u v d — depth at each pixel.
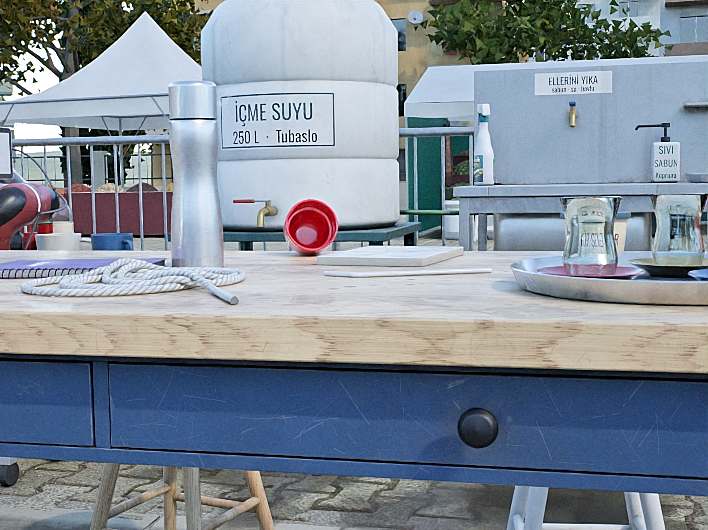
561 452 0.825
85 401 0.923
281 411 0.879
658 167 3.117
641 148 3.315
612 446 0.814
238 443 0.891
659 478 0.810
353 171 3.184
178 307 0.897
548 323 0.780
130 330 0.865
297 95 3.112
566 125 3.365
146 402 0.909
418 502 2.676
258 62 3.123
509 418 0.832
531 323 0.783
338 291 1.006
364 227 3.246
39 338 0.886
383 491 2.781
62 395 0.928
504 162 3.424
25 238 3.354
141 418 0.912
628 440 0.811
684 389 0.797
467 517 2.558
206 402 0.895
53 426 0.934
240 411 0.888
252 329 0.838
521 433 0.831
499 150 3.424
